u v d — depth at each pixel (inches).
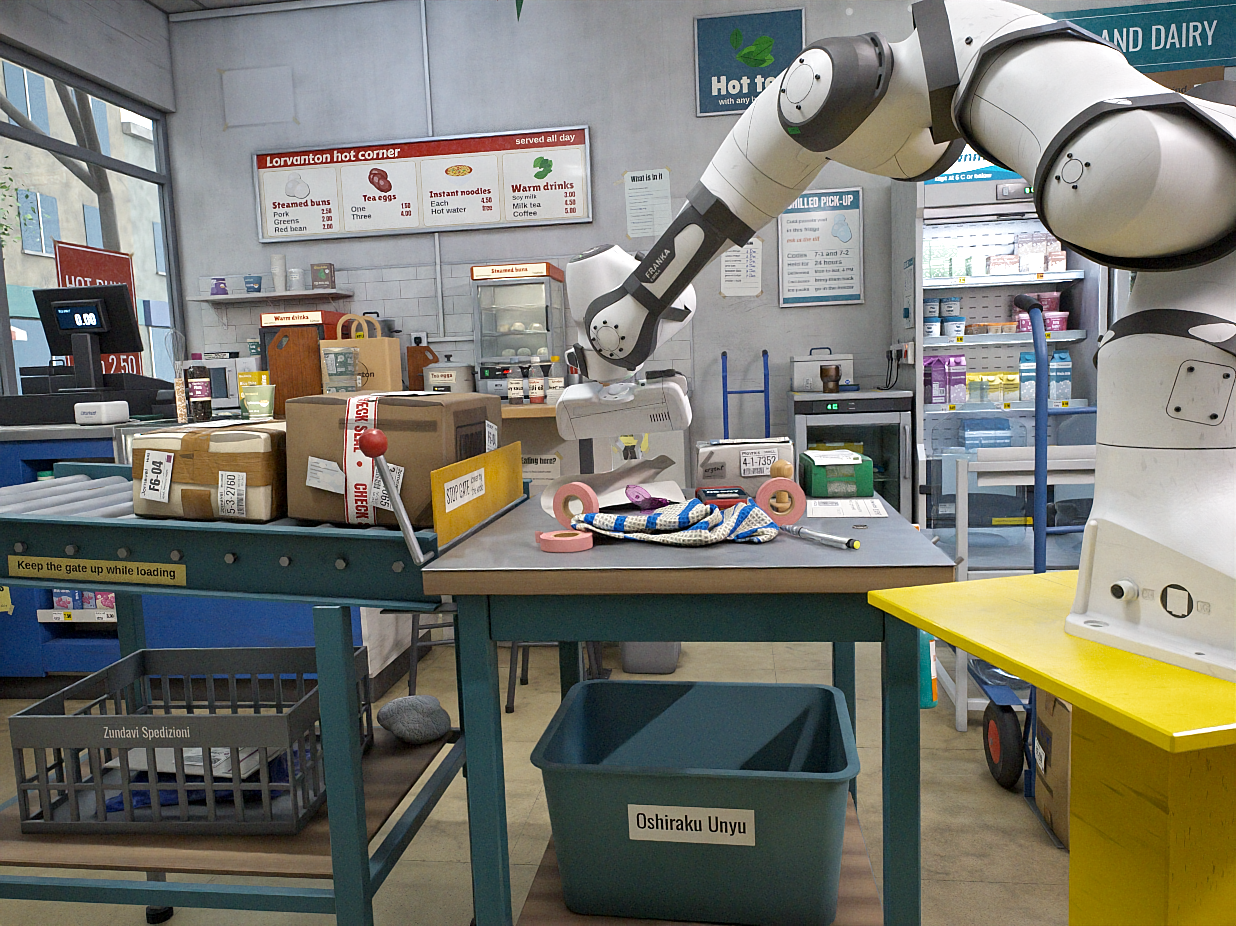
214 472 45.32
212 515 45.85
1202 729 19.40
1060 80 26.61
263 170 194.10
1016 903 64.13
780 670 114.74
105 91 177.65
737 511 41.43
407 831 48.30
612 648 126.61
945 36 30.27
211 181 196.69
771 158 38.19
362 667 57.39
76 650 111.93
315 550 41.39
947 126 31.23
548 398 116.22
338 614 40.44
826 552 38.09
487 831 39.83
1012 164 29.09
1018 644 25.54
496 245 189.74
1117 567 25.76
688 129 181.80
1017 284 169.94
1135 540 25.15
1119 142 22.53
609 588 37.01
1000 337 158.50
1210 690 21.55
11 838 48.28
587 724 55.71
